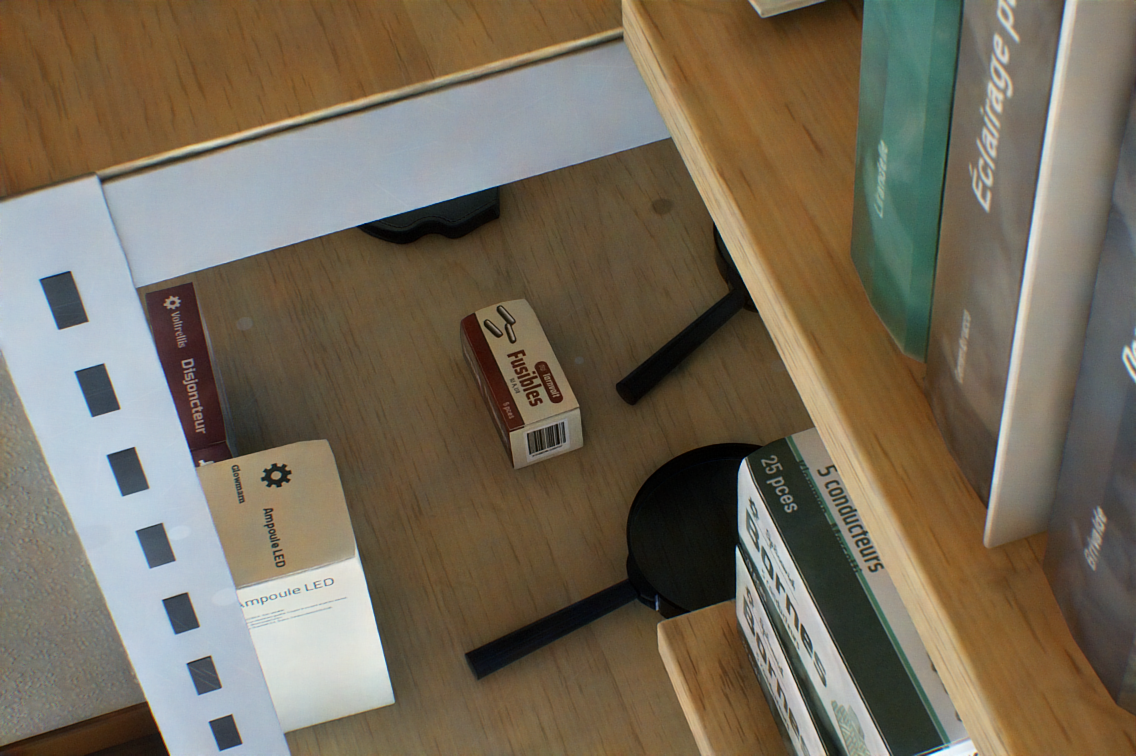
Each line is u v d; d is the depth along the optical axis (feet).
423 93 1.862
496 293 3.533
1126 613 1.250
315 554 2.813
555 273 3.551
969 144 1.235
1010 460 1.311
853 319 1.497
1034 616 1.351
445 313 3.515
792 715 2.248
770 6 1.637
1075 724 1.306
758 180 1.578
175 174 1.838
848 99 1.620
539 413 3.262
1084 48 1.051
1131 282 1.107
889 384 1.463
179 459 2.104
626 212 3.620
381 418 3.398
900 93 1.324
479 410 3.396
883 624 2.021
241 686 2.428
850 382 1.466
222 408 3.149
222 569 2.256
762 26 1.671
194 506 2.165
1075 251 1.173
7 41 1.921
